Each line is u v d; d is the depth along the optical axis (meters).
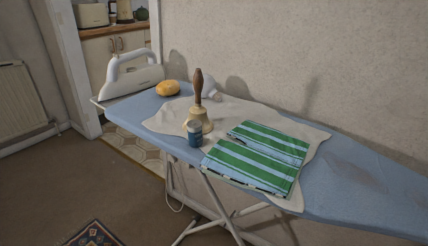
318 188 0.414
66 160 1.598
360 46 0.519
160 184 1.484
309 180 0.432
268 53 0.665
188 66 0.862
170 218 1.261
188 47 0.821
